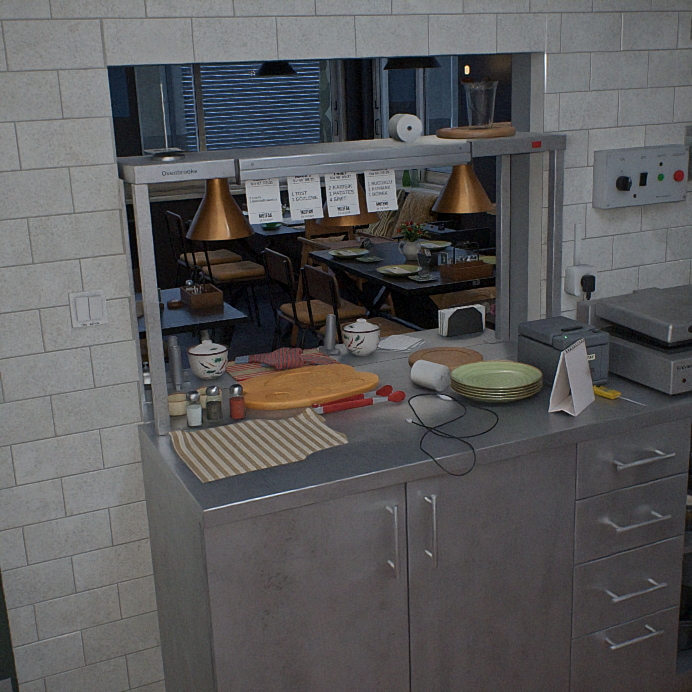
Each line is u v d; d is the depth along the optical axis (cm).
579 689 242.2
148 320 215.9
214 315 412.9
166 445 217.6
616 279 283.8
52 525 228.8
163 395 221.6
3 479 221.3
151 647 247.8
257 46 222.4
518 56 266.2
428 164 232.6
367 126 784.6
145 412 240.0
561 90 260.2
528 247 275.5
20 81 202.9
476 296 542.0
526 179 271.5
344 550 202.2
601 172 267.7
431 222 681.1
